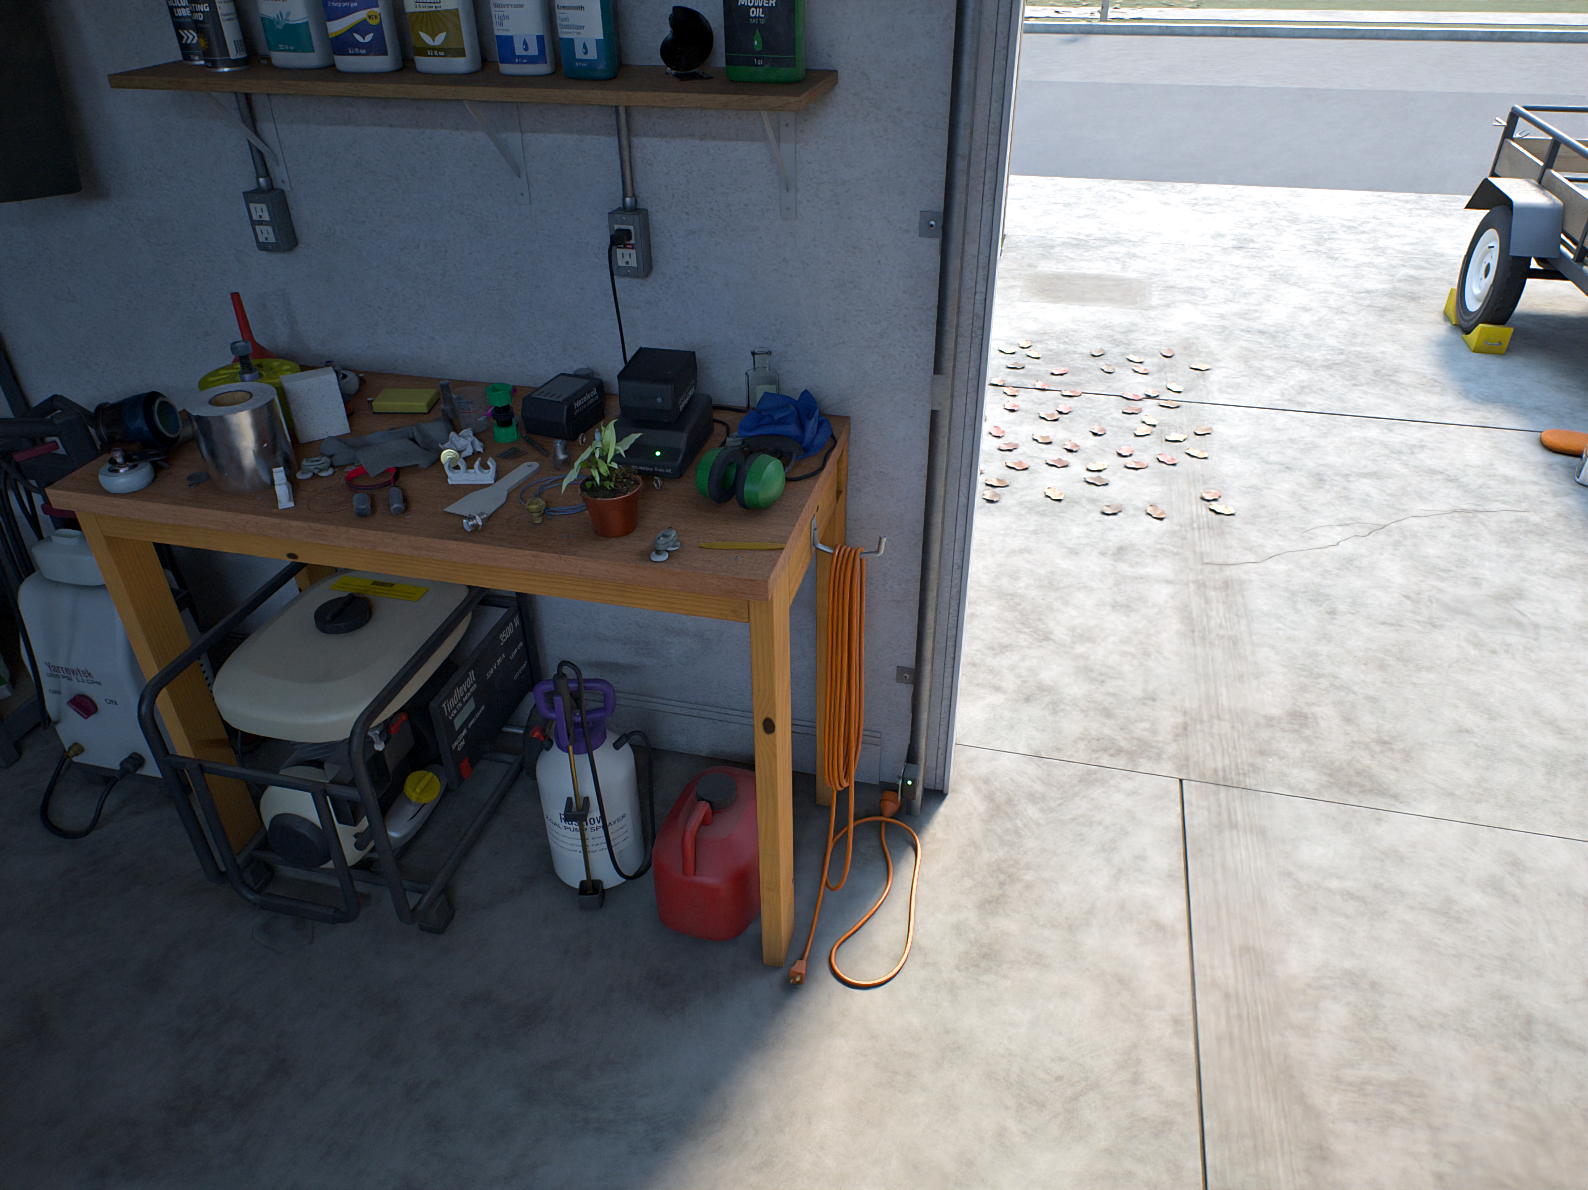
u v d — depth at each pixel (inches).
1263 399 161.42
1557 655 108.68
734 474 67.80
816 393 76.56
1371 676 106.21
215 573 101.31
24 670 102.89
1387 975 77.66
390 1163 67.13
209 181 79.32
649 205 72.21
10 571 108.37
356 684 73.93
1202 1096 70.21
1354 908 82.67
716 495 64.76
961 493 77.98
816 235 70.56
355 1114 69.81
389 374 84.10
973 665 108.38
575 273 76.14
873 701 90.25
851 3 62.83
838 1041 73.78
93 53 76.13
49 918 83.27
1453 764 95.73
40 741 100.39
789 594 65.09
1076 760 96.70
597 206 73.13
